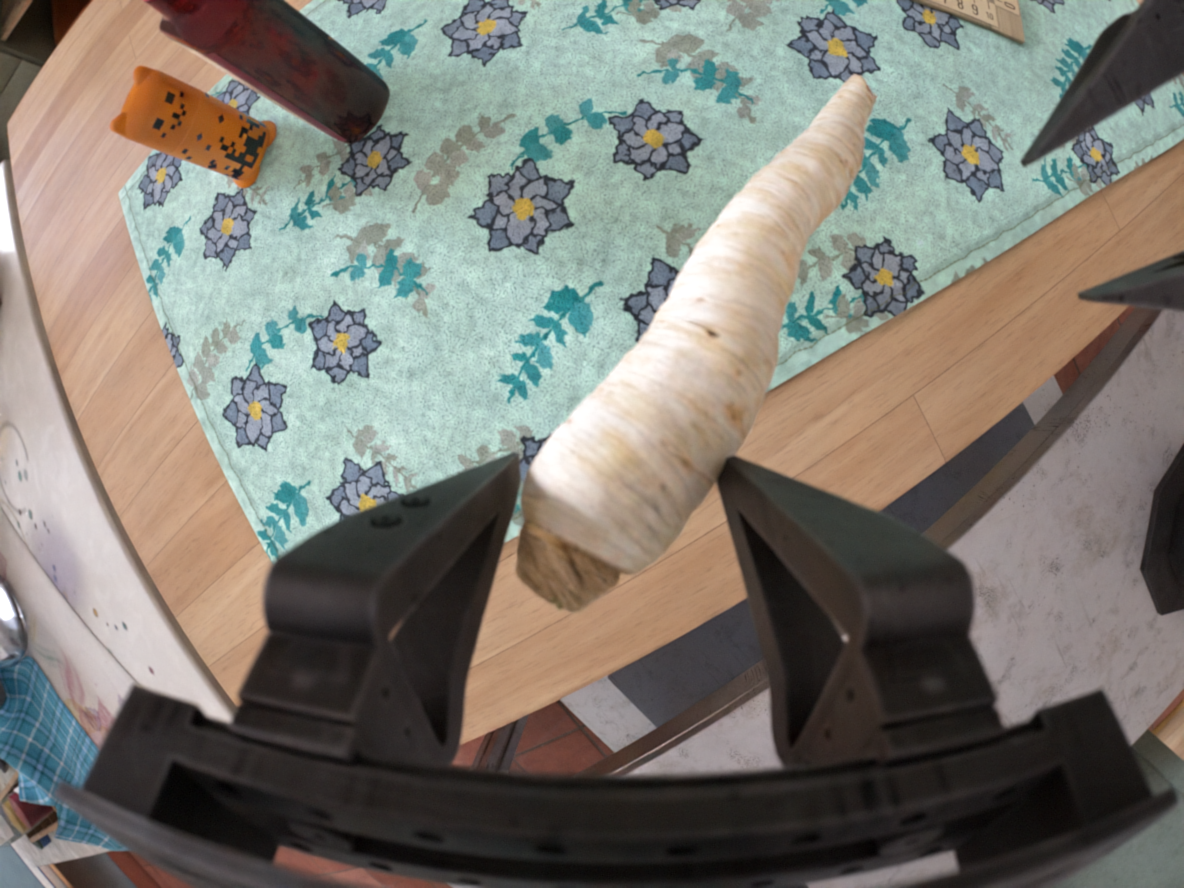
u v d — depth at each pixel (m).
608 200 0.246
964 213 0.231
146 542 0.300
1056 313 0.234
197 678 0.337
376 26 0.240
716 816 0.053
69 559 0.339
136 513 0.298
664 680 0.910
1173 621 0.401
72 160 0.267
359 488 0.276
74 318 0.284
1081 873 0.582
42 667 0.371
